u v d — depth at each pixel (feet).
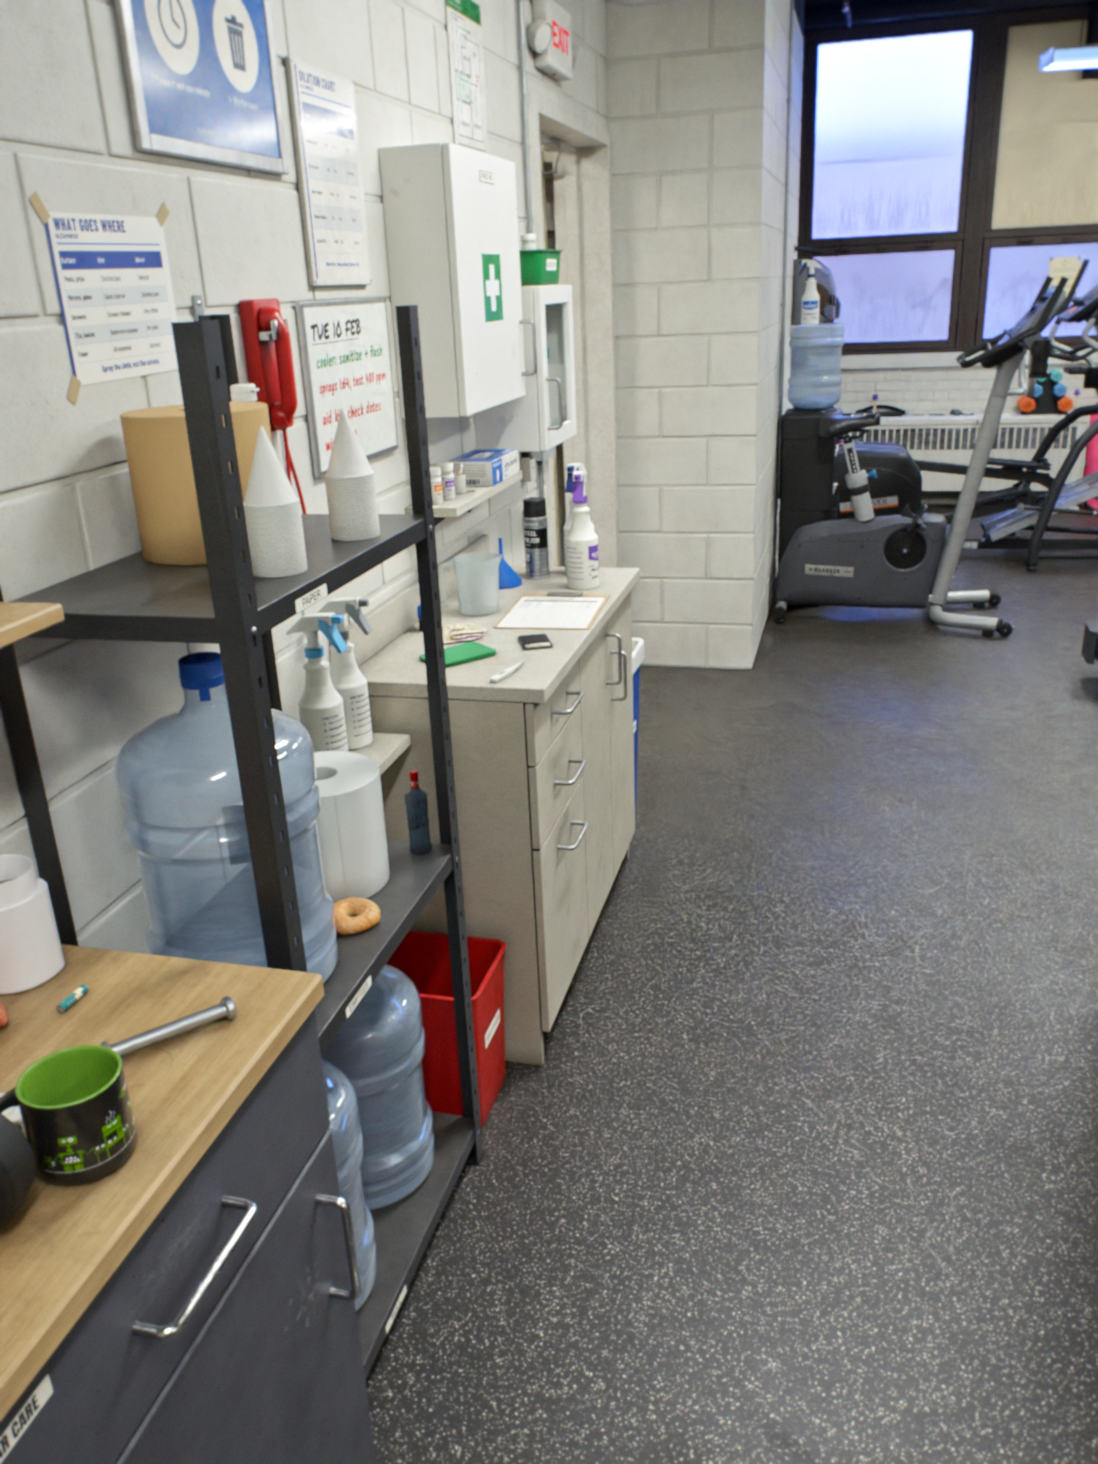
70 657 5.217
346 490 5.544
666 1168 7.552
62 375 5.059
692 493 16.347
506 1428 5.875
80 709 5.305
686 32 14.326
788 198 18.239
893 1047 8.621
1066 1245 6.806
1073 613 19.038
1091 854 11.282
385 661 8.221
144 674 5.773
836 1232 6.981
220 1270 3.626
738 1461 5.654
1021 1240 6.857
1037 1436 5.702
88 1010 4.299
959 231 26.445
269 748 4.592
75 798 5.305
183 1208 3.656
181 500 5.158
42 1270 3.141
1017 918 10.241
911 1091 8.149
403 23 8.462
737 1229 7.039
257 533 4.906
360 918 6.020
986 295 26.752
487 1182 7.507
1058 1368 6.049
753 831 12.086
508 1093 8.329
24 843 4.988
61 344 5.042
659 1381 6.088
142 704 5.770
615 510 16.498
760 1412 5.894
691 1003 9.264
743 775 13.456
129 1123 3.509
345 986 5.560
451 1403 6.022
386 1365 6.254
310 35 7.079
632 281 15.537
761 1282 6.659
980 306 26.836
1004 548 23.023
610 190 15.078
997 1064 8.381
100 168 5.232
